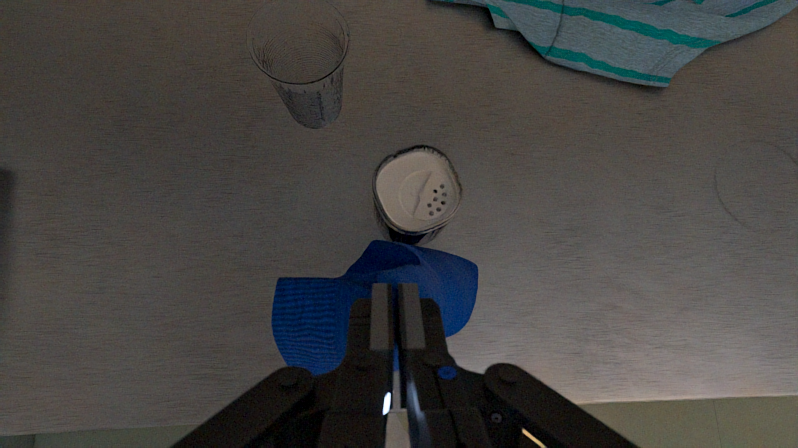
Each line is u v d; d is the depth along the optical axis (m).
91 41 0.417
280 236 0.392
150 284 0.376
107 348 0.364
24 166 0.389
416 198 0.342
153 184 0.394
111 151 0.397
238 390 0.364
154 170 0.396
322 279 0.190
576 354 0.389
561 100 0.439
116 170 0.394
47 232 0.379
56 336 0.363
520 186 0.417
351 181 0.407
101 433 1.140
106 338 0.365
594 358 0.389
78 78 0.409
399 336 0.146
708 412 1.255
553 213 0.414
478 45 0.445
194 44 0.424
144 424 0.355
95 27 0.420
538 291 0.398
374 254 0.390
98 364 0.361
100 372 0.360
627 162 0.430
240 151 0.405
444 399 0.112
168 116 0.407
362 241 0.396
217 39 0.426
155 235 0.385
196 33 0.426
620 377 0.388
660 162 0.432
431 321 0.148
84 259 0.377
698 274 0.412
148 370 0.363
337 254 0.392
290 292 0.191
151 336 0.368
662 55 0.449
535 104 0.436
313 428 0.116
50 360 0.359
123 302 0.372
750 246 0.421
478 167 0.418
